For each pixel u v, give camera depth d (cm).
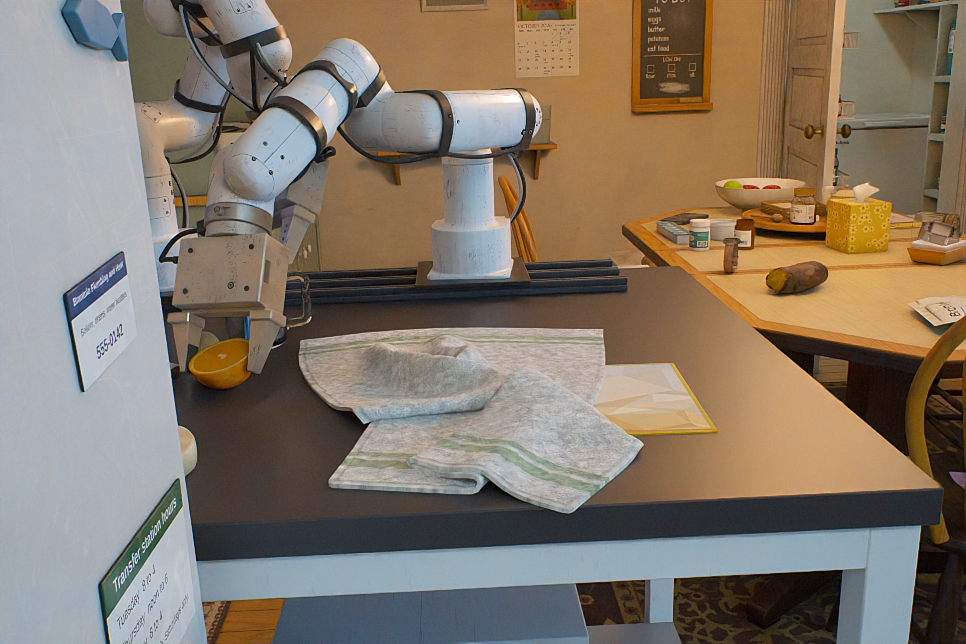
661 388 98.8
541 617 119.1
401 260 434.2
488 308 134.4
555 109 417.4
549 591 124.9
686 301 134.2
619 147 423.3
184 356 103.8
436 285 138.9
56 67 47.2
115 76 55.7
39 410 43.6
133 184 58.1
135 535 55.2
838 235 239.3
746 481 76.8
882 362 160.1
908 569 77.5
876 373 207.9
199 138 147.3
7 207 41.3
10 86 42.1
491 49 409.1
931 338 164.7
